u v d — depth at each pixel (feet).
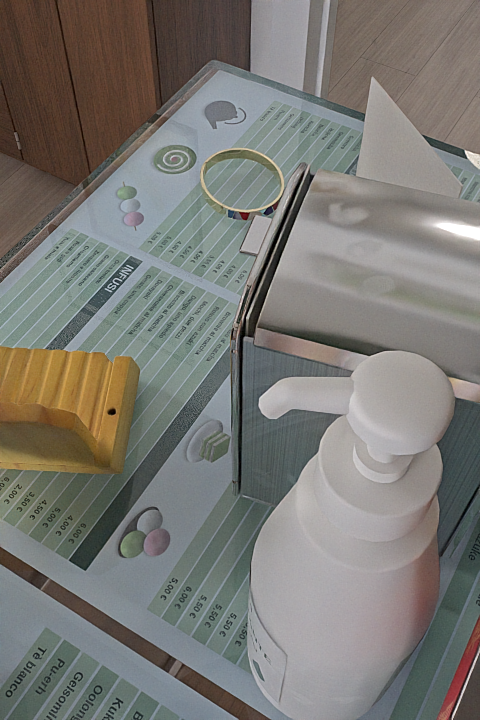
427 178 1.226
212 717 1.120
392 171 1.329
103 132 5.679
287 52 5.766
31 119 6.035
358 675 0.847
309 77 5.950
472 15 8.421
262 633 0.899
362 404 0.572
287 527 0.767
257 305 0.953
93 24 4.947
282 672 0.928
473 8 8.503
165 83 5.151
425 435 0.561
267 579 0.828
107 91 5.334
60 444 1.154
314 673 0.866
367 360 0.597
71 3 4.917
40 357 1.430
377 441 0.572
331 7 5.604
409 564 0.706
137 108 5.297
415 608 0.782
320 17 5.641
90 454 1.210
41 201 6.677
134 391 1.391
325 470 0.661
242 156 1.789
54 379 1.401
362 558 0.699
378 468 0.641
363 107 7.468
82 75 5.352
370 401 0.571
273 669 0.952
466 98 7.561
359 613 0.752
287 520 0.770
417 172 1.250
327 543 0.708
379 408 0.567
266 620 0.855
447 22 8.338
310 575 0.746
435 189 1.213
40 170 6.910
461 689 0.700
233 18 5.578
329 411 0.591
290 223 1.034
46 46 5.334
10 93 5.937
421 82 7.708
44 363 1.425
